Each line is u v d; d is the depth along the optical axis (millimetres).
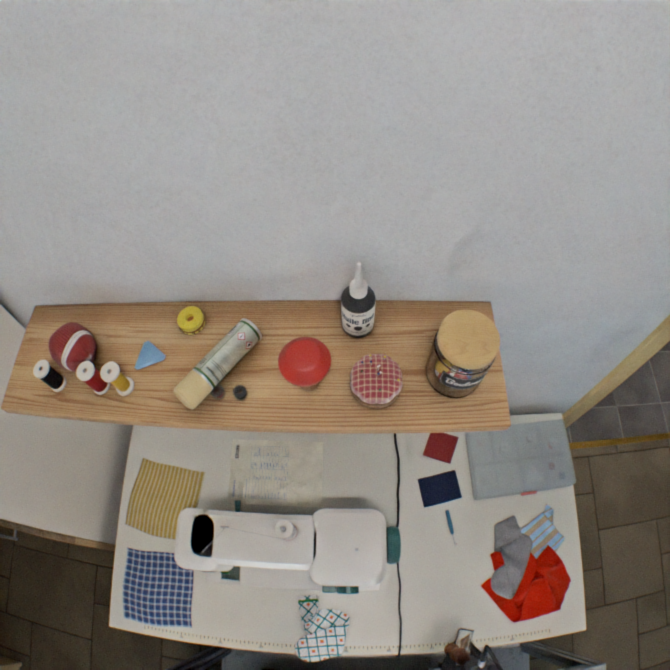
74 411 602
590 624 1428
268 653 1305
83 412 602
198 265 625
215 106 398
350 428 597
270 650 841
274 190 504
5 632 1340
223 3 302
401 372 638
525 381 991
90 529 933
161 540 964
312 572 691
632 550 1573
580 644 1388
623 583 1502
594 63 336
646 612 1421
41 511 750
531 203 512
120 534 965
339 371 639
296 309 693
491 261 615
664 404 1920
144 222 541
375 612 890
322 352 561
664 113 369
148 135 421
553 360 895
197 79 368
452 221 547
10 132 386
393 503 1023
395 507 1018
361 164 471
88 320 686
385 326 677
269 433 1113
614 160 438
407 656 1303
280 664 1285
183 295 692
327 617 883
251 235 572
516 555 926
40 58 316
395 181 492
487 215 535
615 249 576
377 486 1045
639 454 1797
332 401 616
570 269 623
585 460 1799
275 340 665
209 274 645
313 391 624
